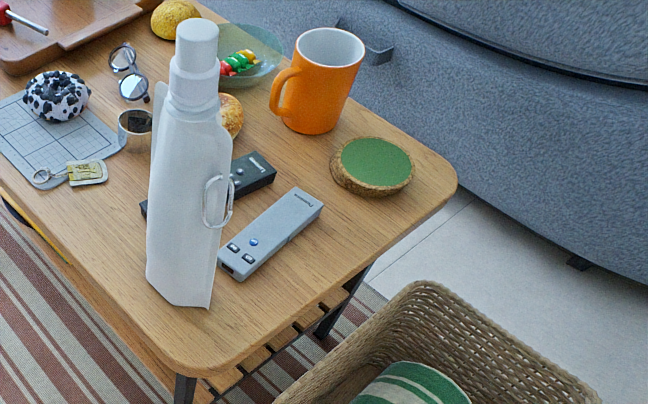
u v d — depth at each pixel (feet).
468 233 3.578
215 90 1.071
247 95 2.196
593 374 3.046
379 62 3.257
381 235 1.815
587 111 2.731
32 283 3.390
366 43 3.344
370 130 2.081
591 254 3.046
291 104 2.004
